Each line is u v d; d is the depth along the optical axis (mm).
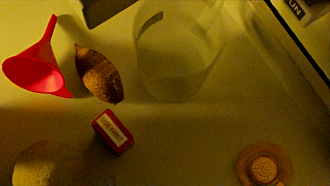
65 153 805
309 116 892
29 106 901
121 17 936
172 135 896
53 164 787
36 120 896
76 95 906
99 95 869
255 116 906
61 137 892
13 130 892
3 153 884
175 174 884
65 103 903
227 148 894
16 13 933
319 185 885
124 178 880
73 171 801
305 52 840
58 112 900
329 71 805
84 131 895
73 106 903
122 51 924
